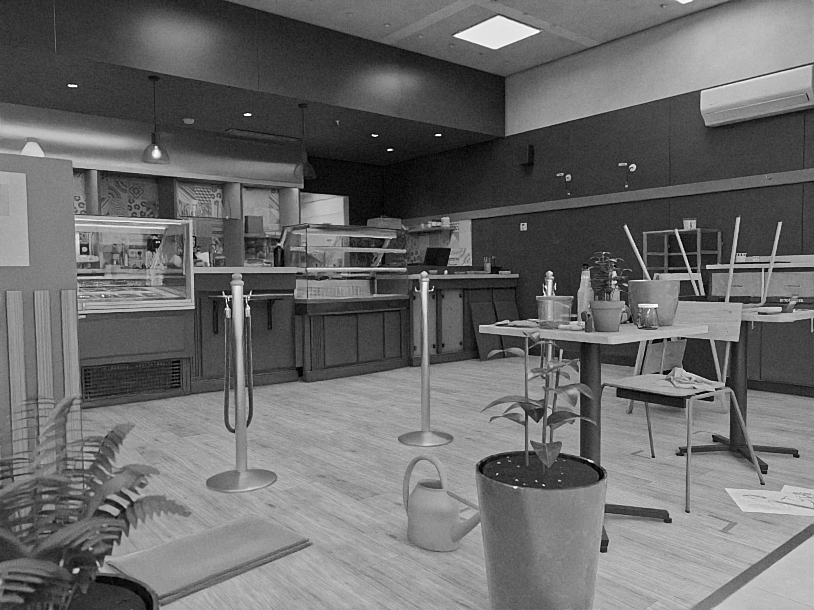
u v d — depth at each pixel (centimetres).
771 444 339.9
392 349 633.6
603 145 648.4
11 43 440.0
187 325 489.8
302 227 556.8
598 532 156.5
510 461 173.0
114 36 481.0
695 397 249.8
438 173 845.3
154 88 517.7
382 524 236.1
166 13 504.3
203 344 513.9
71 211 212.6
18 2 441.8
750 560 203.0
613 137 639.1
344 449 339.9
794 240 514.4
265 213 818.8
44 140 606.5
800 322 464.8
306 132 719.3
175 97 575.2
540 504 149.2
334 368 576.9
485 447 340.6
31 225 205.3
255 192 809.1
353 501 260.7
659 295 223.9
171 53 507.7
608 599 179.6
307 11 557.8
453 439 356.7
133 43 489.6
